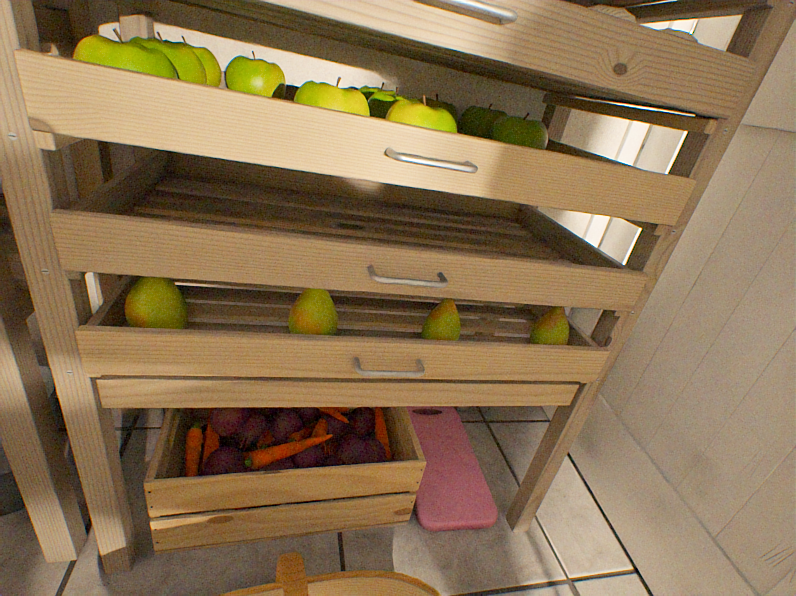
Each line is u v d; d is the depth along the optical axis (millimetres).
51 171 419
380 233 699
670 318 903
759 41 498
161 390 573
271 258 482
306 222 674
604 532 995
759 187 744
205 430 930
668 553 844
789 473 656
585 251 736
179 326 558
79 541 735
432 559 857
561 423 801
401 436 934
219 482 712
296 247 481
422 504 931
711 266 820
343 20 384
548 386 739
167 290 538
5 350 519
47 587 692
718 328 794
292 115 413
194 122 398
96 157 736
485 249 755
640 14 652
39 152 401
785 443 665
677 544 826
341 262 503
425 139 452
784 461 664
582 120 958
